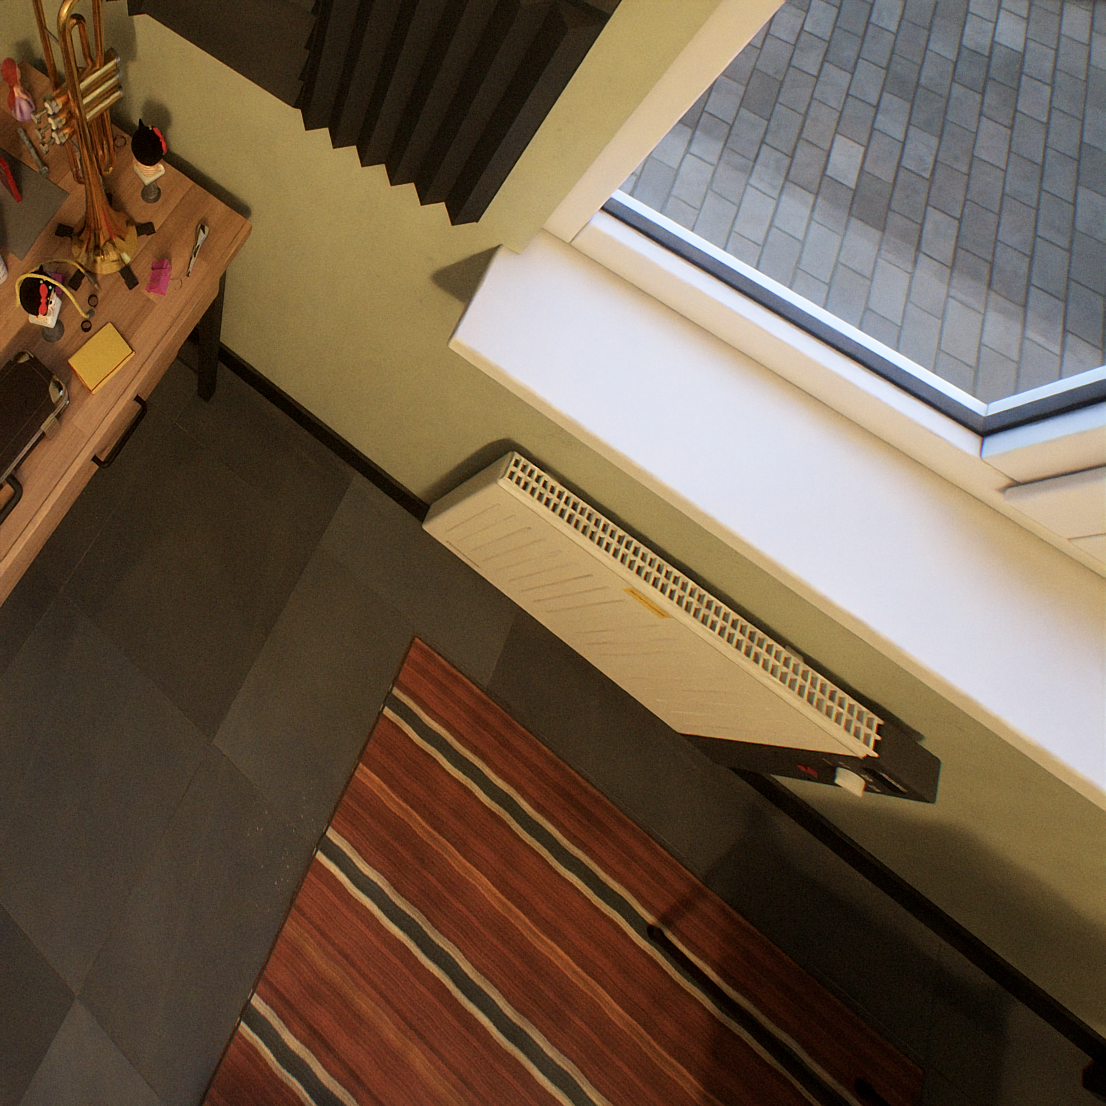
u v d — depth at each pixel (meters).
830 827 1.352
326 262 1.189
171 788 1.448
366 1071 1.259
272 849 1.404
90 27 1.180
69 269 1.110
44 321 0.992
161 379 1.843
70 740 1.483
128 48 1.146
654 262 0.811
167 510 1.695
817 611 0.957
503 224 0.855
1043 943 1.147
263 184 1.154
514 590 1.386
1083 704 0.660
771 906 1.371
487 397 1.142
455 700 1.517
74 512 1.691
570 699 1.525
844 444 0.768
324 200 1.070
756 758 1.181
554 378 0.800
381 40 0.763
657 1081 1.256
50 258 1.119
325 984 1.310
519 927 1.349
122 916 1.355
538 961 1.327
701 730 1.250
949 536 0.726
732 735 1.182
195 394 1.826
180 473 1.734
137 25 1.084
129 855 1.398
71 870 1.387
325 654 1.559
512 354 0.812
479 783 1.452
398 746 1.479
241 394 1.827
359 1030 1.282
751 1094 1.250
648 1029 1.287
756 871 1.395
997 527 0.731
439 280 1.015
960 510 0.738
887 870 1.323
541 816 1.428
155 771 1.461
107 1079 1.255
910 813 1.147
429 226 0.949
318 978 1.314
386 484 1.668
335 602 1.607
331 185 1.033
